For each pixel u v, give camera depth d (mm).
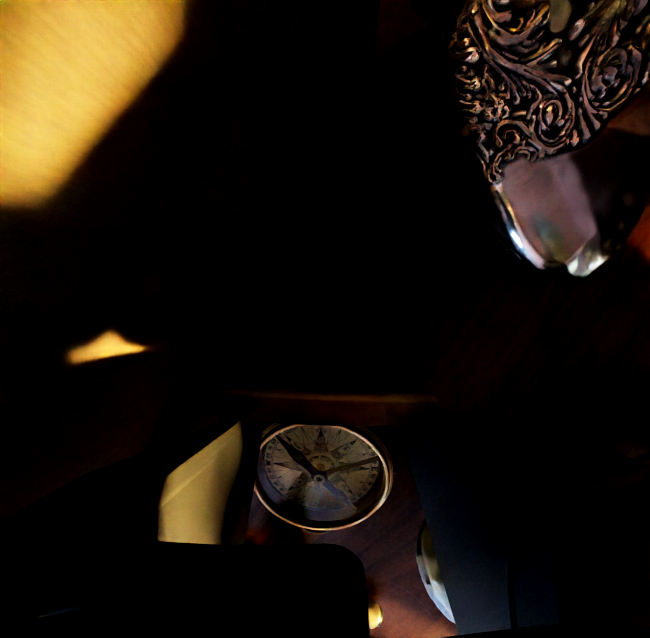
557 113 62
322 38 56
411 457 87
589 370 107
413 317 106
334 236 102
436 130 78
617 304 100
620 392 108
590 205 72
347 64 76
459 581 51
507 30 54
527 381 109
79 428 58
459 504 53
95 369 55
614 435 112
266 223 102
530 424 113
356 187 98
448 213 98
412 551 130
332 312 107
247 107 52
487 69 58
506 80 59
